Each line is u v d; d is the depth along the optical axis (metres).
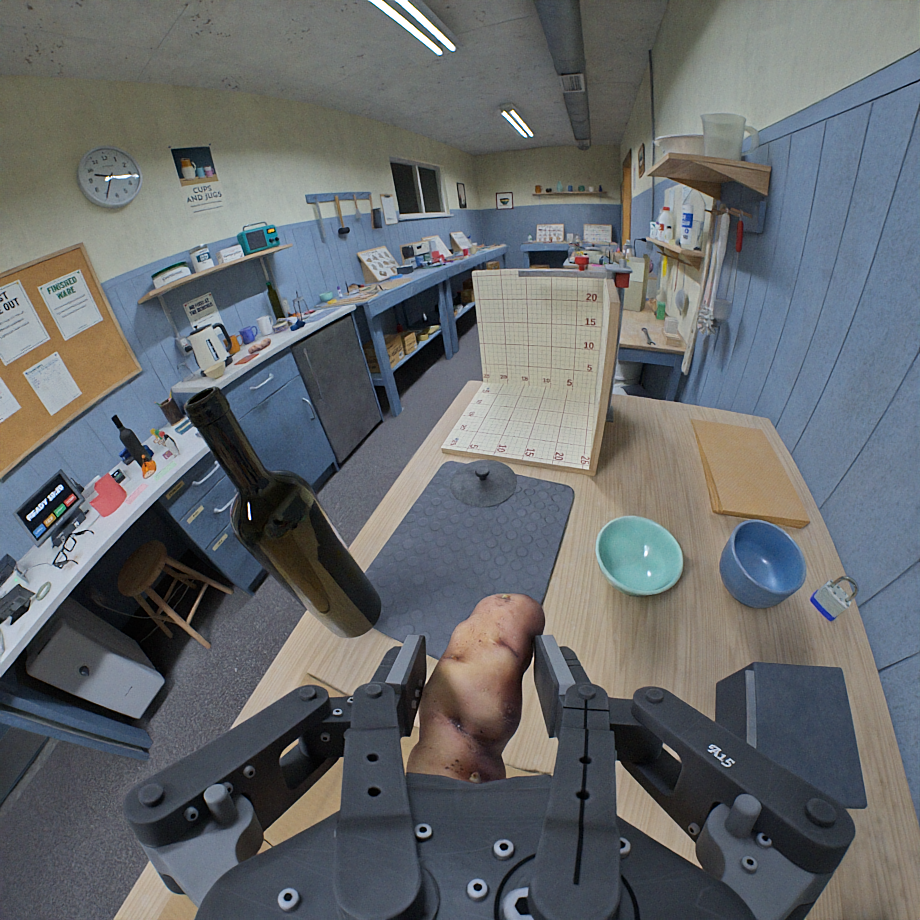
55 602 0.535
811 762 0.110
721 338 0.813
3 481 0.618
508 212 4.573
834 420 0.325
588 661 0.289
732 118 0.466
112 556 1.095
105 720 0.654
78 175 0.575
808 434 0.396
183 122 0.864
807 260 0.352
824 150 0.226
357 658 0.325
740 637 0.260
